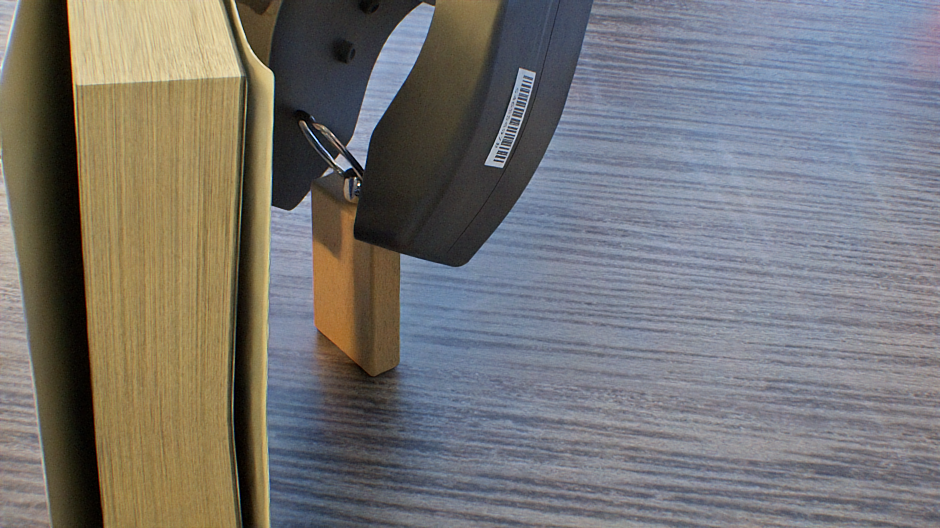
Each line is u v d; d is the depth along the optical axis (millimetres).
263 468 511
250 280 490
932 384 669
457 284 699
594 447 643
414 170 598
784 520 622
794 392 664
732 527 620
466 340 679
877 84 795
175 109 453
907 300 700
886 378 671
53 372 512
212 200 467
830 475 637
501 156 623
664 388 664
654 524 620
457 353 674
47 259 505
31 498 620
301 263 705
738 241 721
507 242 717
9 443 637
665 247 717
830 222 730
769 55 807
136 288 476
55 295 517
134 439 502
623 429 649
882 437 650
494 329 683
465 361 671
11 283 693
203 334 486
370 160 601
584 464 638
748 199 739
